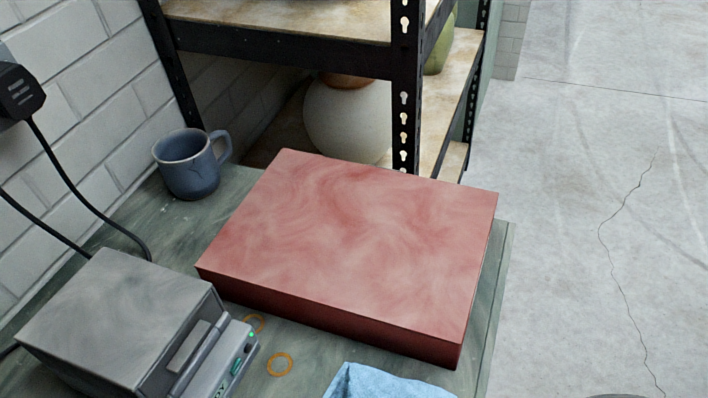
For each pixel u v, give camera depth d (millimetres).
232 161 1109
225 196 809
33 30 607
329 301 576
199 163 759
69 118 682
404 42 653
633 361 1347
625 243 1638
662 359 1348
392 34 650
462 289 581
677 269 1556
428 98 1270
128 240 748
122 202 811
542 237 1669
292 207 688
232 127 1080
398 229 652
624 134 2045
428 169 1075
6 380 595
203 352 540
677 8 2843
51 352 477
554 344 1391
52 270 707
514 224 745
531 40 2639
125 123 781
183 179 763
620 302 1479
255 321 640
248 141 1158
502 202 1793
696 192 1793
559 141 2028
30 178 644
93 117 720
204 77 949
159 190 825
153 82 821
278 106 1265
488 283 669
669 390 1287
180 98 875
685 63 2419
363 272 604
